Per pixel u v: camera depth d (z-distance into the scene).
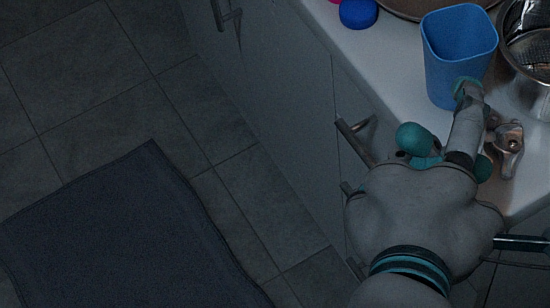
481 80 0.809
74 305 1.697
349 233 0.649
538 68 0.862
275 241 1.733
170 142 1.884
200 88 1.952
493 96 0.852
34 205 1.821
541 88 0.787
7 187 1.869
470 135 0.637
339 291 1.663
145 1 2.107
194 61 1.994
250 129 1.880
